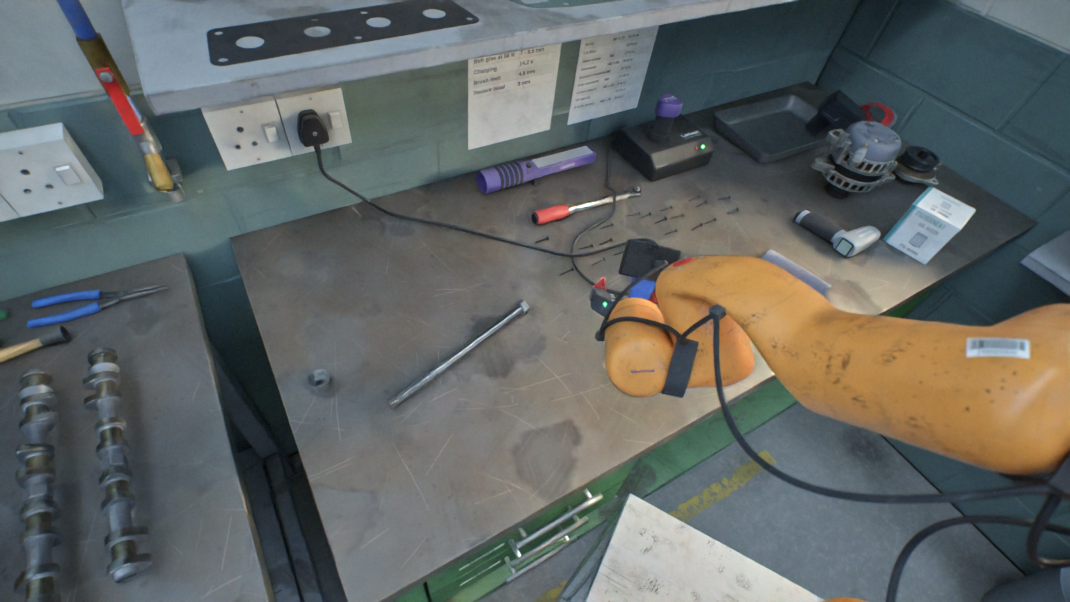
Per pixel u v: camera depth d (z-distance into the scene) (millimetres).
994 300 1424
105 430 672
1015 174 1291
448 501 710
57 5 638
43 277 862
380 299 920
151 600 608
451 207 1091
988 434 284
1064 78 1160
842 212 1201
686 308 509
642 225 1109
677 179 1225
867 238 1086
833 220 1179
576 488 738
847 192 1218
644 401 837
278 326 865
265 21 648
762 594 753
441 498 712
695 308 505
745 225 1140
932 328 333
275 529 1330
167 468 704
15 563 619
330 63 600
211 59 580
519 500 719
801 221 1143
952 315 1530
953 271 1106
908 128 1461
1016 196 1305
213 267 1012
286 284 922
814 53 1526
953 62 1322
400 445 754
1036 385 273
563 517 849
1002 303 1410
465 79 999
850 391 358
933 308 1571
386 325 886
